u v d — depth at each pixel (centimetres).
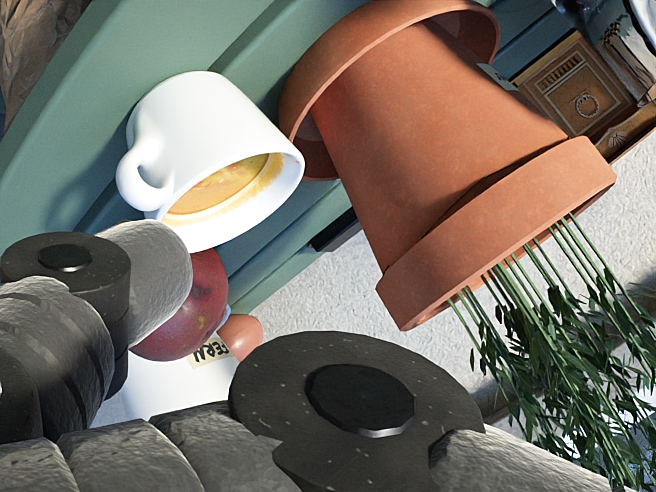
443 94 20.9
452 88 21.0
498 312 25.1
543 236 28.4
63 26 39.2
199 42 18.1
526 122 20.4
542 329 20.8
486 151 19.7
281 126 24.4
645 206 41.7
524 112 20.9
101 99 17.6
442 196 19.9
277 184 21.8
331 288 56.1
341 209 44.7
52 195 20.6
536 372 20.1
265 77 22.5
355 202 24.2
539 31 33.9
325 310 56.4
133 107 19.1
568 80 39.1
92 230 25.0
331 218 45.4
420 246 19.9
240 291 49.2
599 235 43.7
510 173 19.2
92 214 24.7
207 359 37.3
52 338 6.6
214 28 17.9
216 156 16.8
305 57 22.3
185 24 16.9
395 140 21.3
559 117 39.5
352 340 5.4
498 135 19.9
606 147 36.8
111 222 25.4
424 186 20.4
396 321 23.2
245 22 18.6
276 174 21.6
